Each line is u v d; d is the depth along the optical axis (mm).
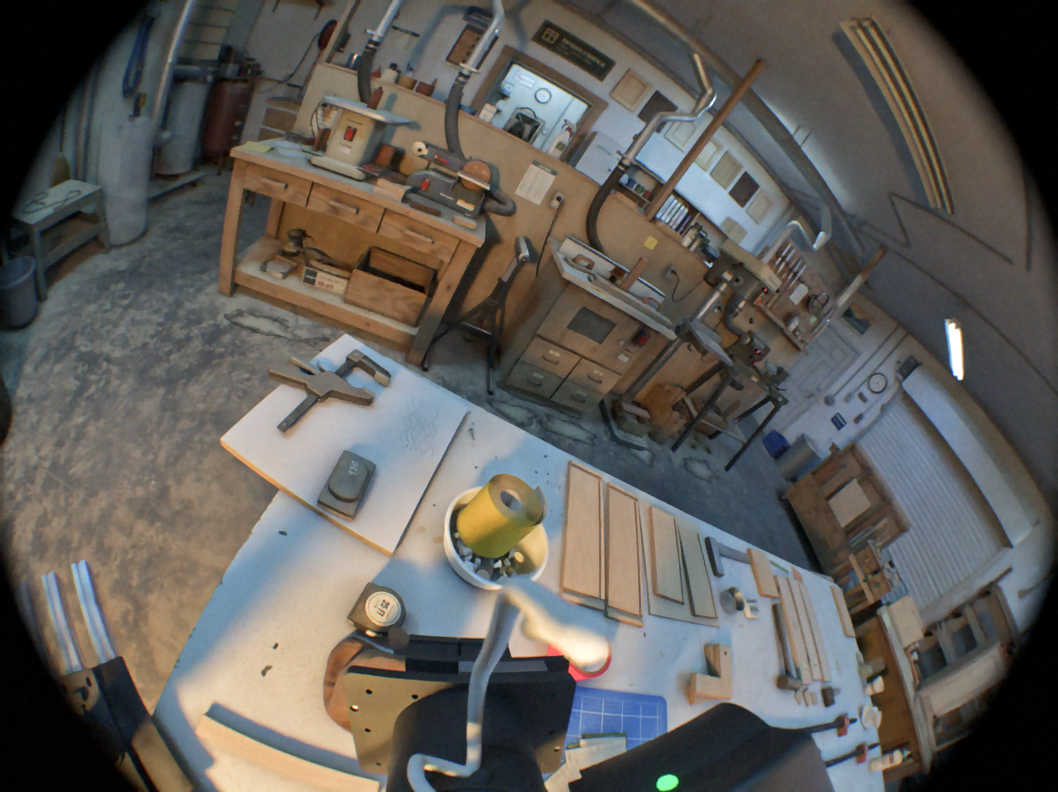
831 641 1027
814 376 4665
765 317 2753
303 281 1773
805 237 2250
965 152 596
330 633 426
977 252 992
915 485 2797
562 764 415
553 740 129
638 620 712
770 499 3573
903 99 645
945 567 2083
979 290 1194
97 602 209
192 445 1042
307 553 492
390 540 574
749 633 855
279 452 560
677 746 72
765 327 2835
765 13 926
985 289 1114
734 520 2795
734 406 3148
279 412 611
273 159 1170
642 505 1028
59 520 497
